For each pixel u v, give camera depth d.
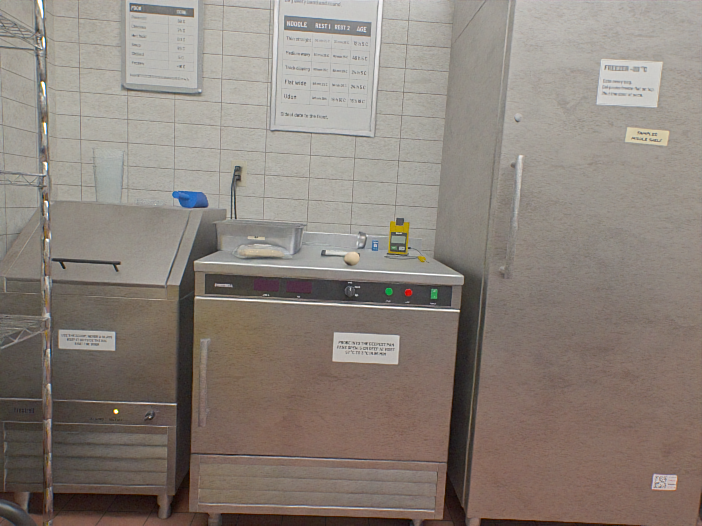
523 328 1.471
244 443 1.534
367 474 1.573
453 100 2.021
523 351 1.480
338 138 2.227
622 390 1.506
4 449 1.602
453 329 1.515
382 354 1.516
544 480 1.533
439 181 2.268
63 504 1.743
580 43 1.376
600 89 1.393
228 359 1.500
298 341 1.501
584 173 1.421
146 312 1.563
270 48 2.169
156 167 2.213
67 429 1.600
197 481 1.548
